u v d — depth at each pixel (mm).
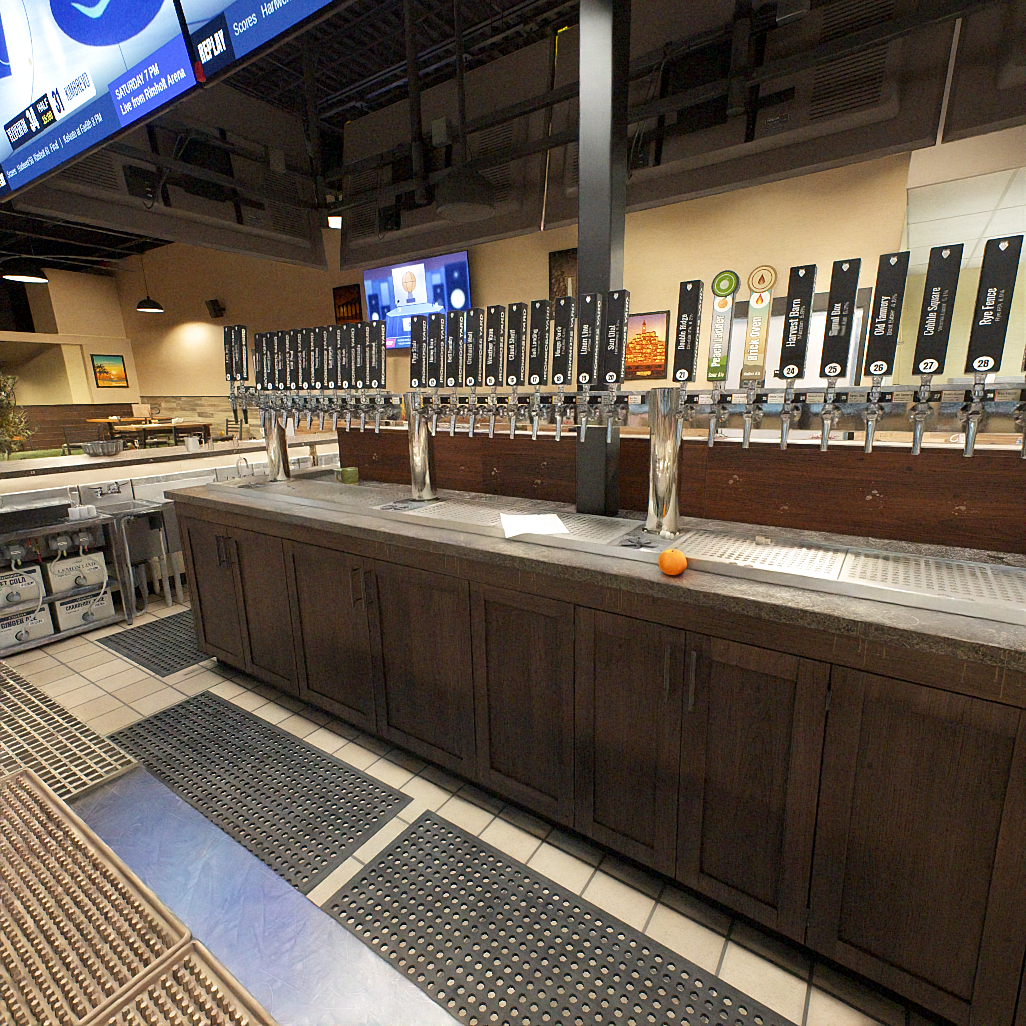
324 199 3560
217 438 9897
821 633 1292
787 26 2275
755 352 1506
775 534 1892
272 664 2773
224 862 728
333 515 2319
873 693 1257
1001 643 1100
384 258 3665
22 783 756
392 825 2012
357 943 619
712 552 1610
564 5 3193
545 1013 1415
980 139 3947
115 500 4096
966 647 1120
